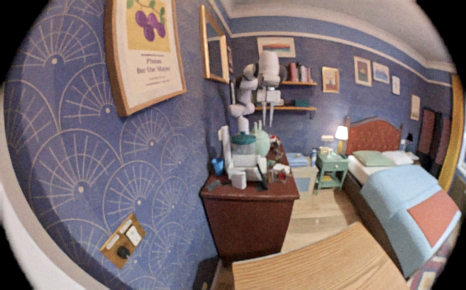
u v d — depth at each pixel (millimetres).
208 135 925
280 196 658
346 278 330
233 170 786
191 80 660
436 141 761
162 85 406
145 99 340
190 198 670
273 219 750
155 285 323
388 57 1060
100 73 202
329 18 1145
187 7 484
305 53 1530
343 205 1623
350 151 1838
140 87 313
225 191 734
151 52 323
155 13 276
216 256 1015
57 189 122
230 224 826
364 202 1271
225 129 770
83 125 187
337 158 1710
